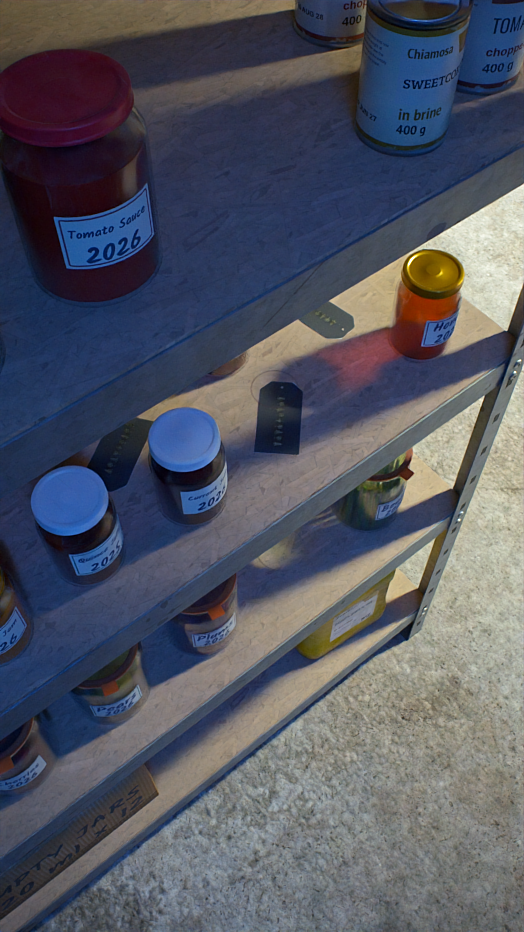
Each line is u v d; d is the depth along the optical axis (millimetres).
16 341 571
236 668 1171
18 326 579
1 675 794
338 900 1461
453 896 1464
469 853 1503
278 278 605
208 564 859
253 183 662
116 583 846
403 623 1609
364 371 998
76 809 1095
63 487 774
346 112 714
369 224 637
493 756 1596
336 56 760
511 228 2402
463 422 2025
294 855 1500
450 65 626
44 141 481
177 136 695
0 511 891
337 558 1265
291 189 658
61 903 1368
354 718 1635
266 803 1548
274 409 966
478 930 1435
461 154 683
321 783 1568
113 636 819
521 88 734
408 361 1007
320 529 1292
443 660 1700
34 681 791
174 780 1435
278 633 1200
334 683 1572
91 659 819
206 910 1451
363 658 1588
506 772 1580
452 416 1018
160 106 717
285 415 961
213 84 735
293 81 738
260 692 1520
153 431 807
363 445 940
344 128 701
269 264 613
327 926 1438
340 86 734
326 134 697
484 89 725
